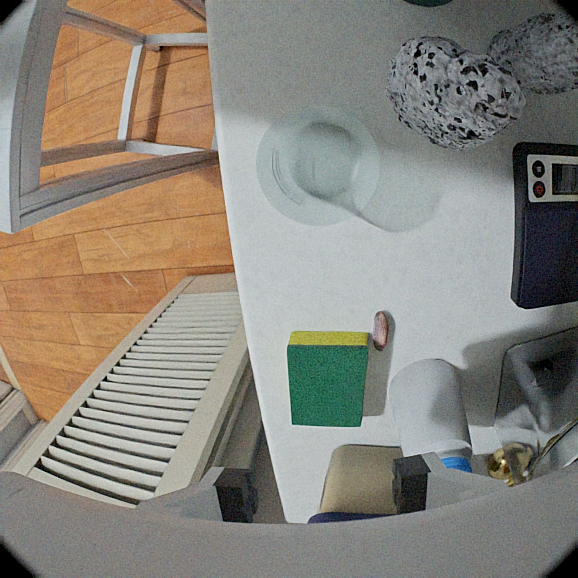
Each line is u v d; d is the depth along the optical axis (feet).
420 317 0.800
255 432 2.107
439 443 0.612
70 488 1.316
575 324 0.740
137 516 0.189
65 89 3.416
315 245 0.767
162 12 2.941
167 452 1.632
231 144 0.701
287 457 1.063
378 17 0.544
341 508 0.747
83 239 4.275
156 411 1.952
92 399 2.055
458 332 0.801
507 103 0.335
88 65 3.266
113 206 4.018
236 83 0.644
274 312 0.847
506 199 0.657
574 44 0.287
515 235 0.668
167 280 4.328
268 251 0.787
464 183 0.662
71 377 5.510
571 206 0.583
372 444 0.991
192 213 3.926
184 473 1.476
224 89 0.652
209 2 0.567
